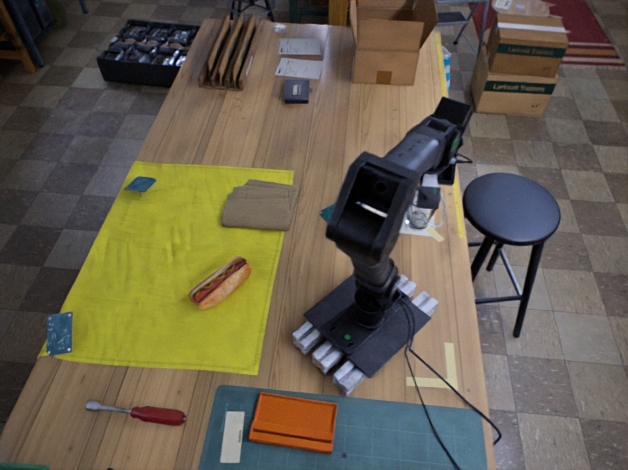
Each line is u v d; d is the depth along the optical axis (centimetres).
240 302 106.9
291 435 87.8
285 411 91.4
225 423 90.2
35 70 322.8
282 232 119.6
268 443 87.4
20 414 91.3
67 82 314.7
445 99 86.8
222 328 102.8
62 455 86.8
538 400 184.6
